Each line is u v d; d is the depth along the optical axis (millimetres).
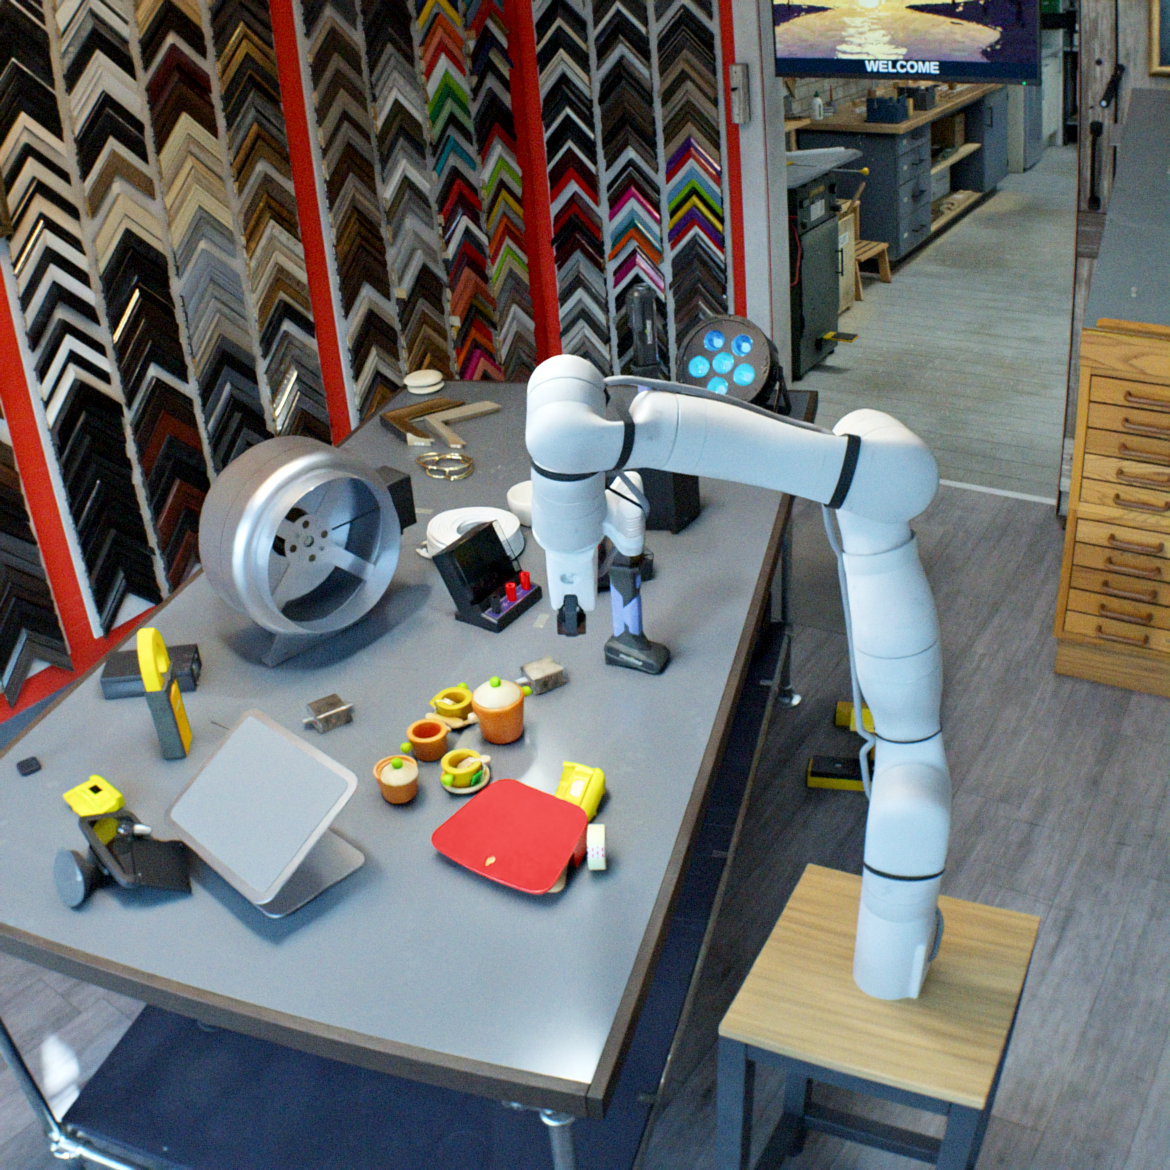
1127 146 2832
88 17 2918
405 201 4014
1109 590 2727
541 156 4573
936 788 1209
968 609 3320
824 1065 1235
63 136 2935
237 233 3472
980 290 6152
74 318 3052
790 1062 1264
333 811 1331
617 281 4524
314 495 1893
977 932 1377
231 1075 1745
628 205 4377
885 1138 1632
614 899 1320
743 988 1352
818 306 5165
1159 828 2355
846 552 1172
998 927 1378
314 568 1922
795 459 1052
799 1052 1247
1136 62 3115
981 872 2339
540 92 4456
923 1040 1231
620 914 1296
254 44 3382
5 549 2943
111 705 1782
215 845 1362
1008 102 8773
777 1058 1272
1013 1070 1843
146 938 1301
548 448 1017
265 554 1702
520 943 1267
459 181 4218
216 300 3419
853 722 2634
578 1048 1116
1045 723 2779
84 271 3056
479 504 2355
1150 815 2400
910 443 1063
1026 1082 1811
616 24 4135
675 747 1581
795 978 1356
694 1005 2115
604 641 1850
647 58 4112
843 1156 1739
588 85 4299
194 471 3430
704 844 2201
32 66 2800
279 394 3684
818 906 1468
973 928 1385
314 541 1843
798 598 3476
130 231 3130
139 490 3308
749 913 2333
